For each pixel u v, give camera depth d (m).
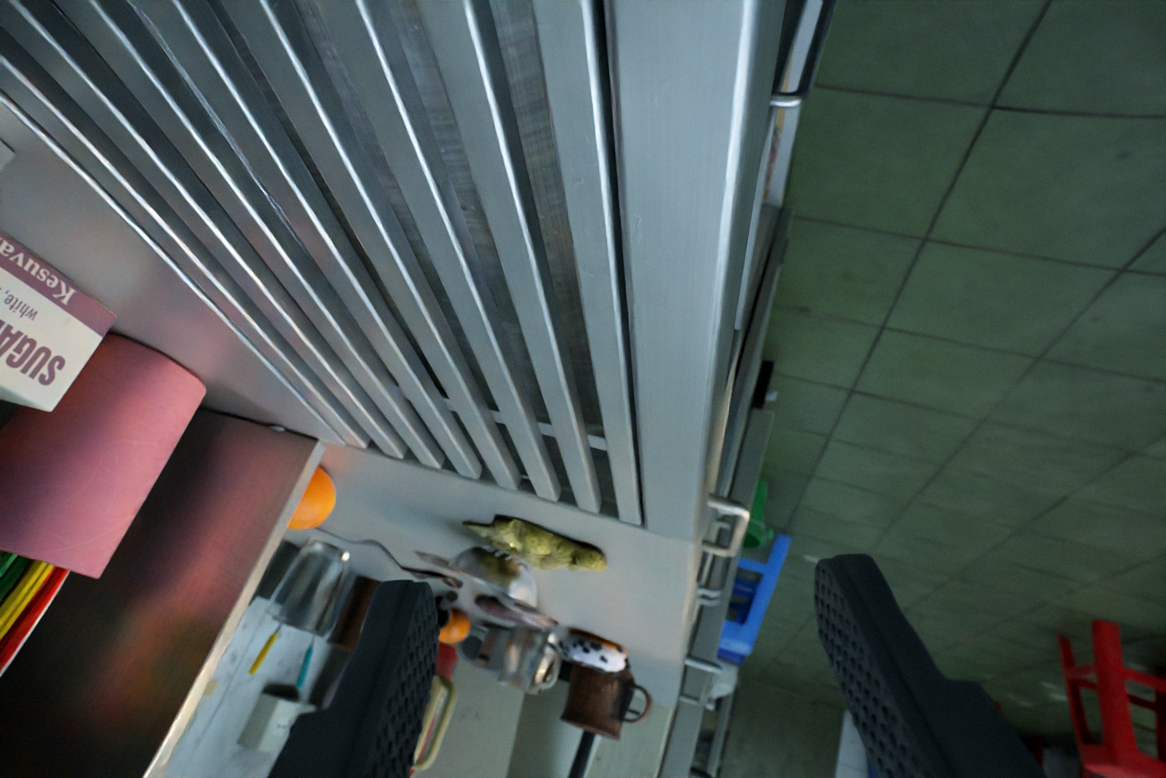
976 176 1.238
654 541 0.485
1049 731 4.561
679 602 0.621
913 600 3.255
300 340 0.372
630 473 0.391
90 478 0.427
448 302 0.411
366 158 0.238
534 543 0.544
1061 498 2.081
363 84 0.197
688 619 0.751
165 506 0.513
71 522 0.420
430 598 0.184
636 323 0.255
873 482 2.358
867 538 2.789
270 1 0.185
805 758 6.283
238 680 1.091
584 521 0.496
